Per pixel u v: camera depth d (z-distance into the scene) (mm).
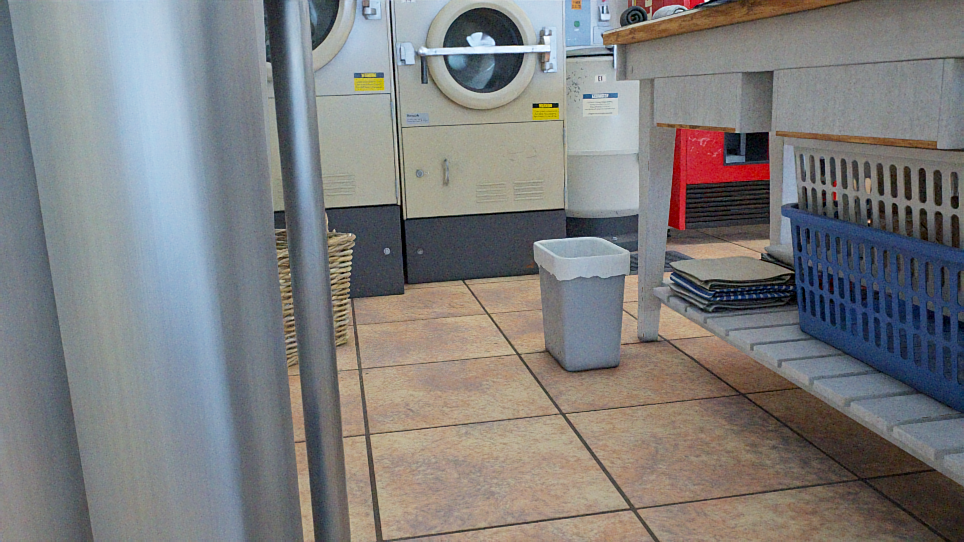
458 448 1673
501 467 1581
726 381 1995
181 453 133
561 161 3151
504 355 2263
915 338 1625
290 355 2222
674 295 2058
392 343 2408
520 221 3185
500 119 3074
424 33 2956
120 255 125
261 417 141
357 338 2478
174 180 125
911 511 1363
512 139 3098
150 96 121
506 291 2988
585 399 1912
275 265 146
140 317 127
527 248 3214
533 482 1515
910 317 1336
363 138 2840
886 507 1378
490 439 1711
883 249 1371
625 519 1372
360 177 2867
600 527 1350
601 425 1761
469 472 1565
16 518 159
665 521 1361
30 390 156
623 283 2064
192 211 127
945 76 1062
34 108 125
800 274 1713
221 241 131
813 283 1723
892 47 1157
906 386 1384
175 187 125
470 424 1793
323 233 765
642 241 2268
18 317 152
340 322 2386
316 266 762
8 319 151
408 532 1358
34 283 153
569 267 2006
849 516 1354
